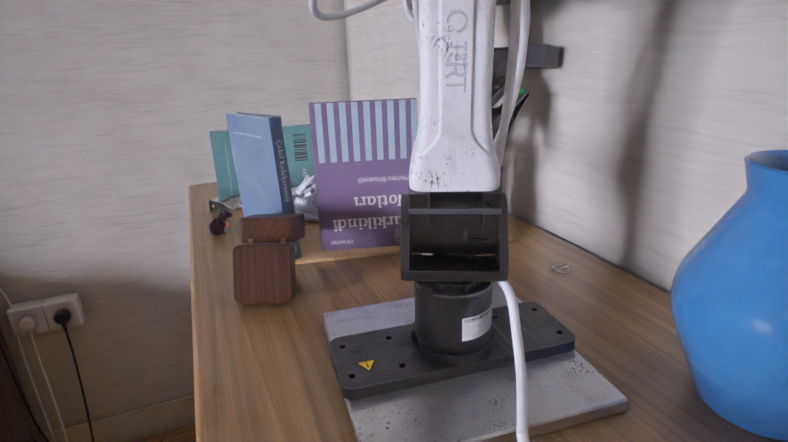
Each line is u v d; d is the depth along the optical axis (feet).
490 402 1.134
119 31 3.891
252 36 4.281
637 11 1.627
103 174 4.162
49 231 4.133
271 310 1.651
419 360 1.243
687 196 1.566
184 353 4.936
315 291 1.769
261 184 2.006
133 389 4.845
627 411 1.143
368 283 1.815
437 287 1.204
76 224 4.198
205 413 1.188
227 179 2.960
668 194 1.632
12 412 4.127
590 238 2.011
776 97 1.272
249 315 1.624
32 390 4.473
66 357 4.502
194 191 3.096
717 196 1.471
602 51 1.795
